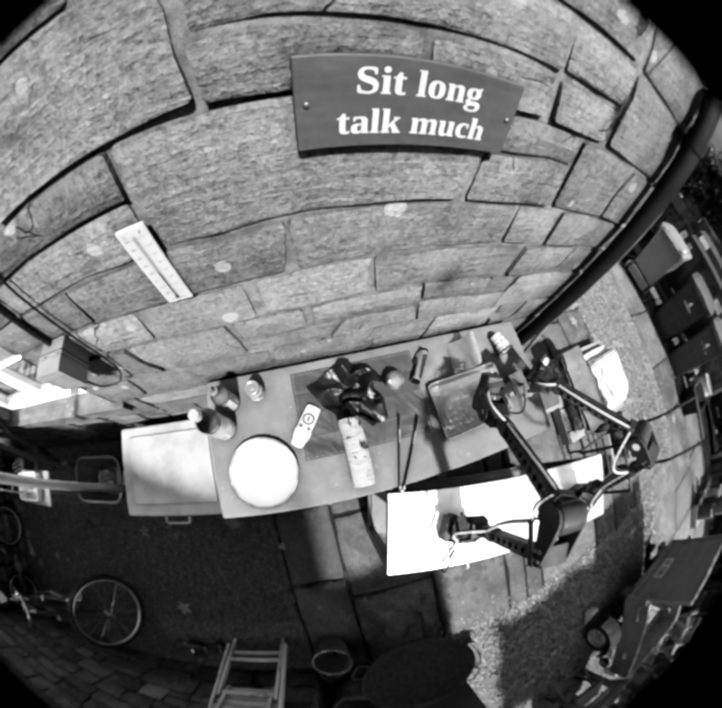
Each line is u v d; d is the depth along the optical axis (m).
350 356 1.019
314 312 0.747
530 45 0.152
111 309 0.497
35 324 0.421
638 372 1.885
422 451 0.886
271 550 1.435
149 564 1.310
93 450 1.610
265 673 0.988
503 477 1.406
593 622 0.841
